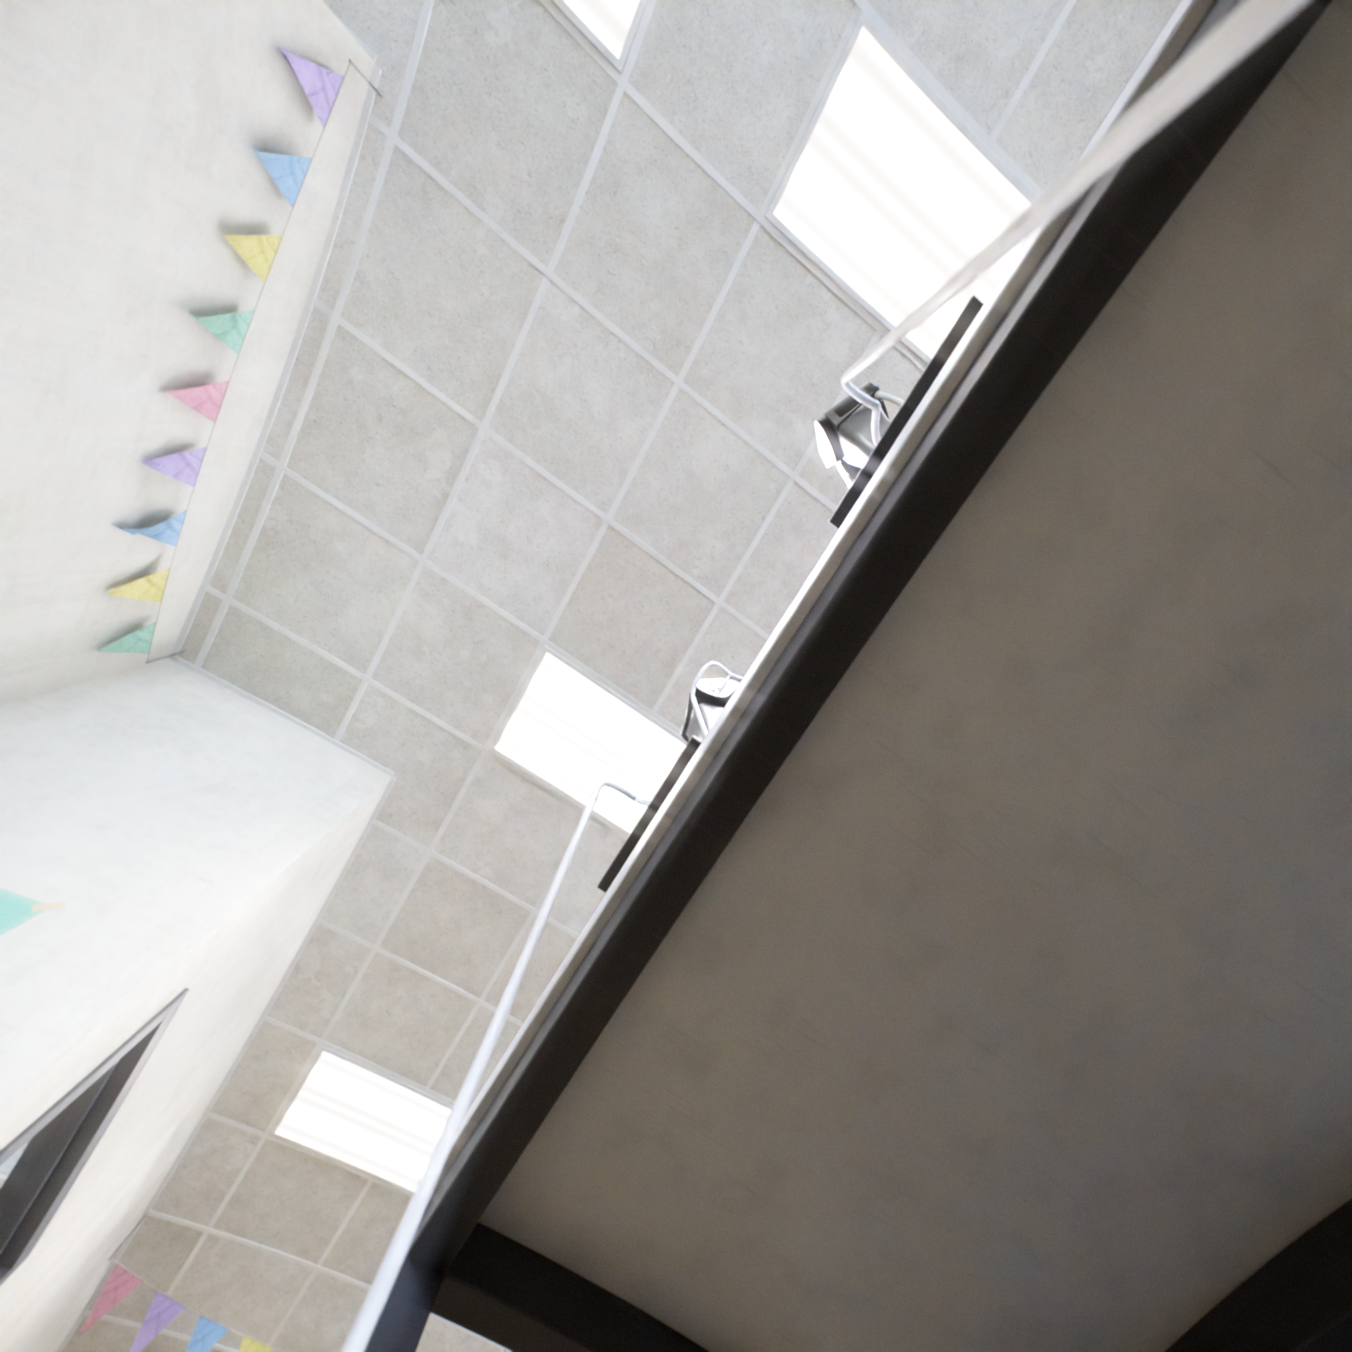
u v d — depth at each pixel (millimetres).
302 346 2472
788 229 2347
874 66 2232
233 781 2491
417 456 2576
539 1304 630
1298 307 424
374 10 2213
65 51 1592
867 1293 673
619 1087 605
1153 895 545
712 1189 639
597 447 2562
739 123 2272
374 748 2937
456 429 2547
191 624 2772
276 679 2842
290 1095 3473
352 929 3208
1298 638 483
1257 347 429
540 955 3267
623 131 2279
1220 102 361
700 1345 692
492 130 2284
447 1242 595
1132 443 444
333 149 2240
